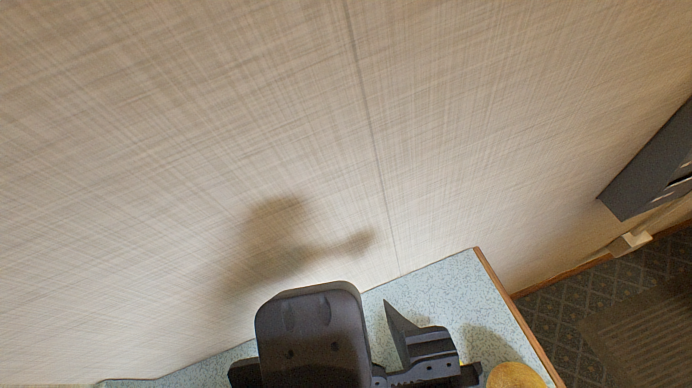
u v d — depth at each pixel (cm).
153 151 18.2
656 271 127.7
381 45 17.7
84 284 26.0
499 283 50.9
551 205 51.5
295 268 37.5
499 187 38.8
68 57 13.2
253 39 15.2
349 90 19.5
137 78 14.8
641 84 30.7
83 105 14.9
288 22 15.1
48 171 17.0
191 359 52.0
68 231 20.9
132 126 16.6
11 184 16.9
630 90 30.9
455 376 20.2
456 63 20.7
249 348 53.3
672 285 124.1
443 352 19.7
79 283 25.7
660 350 115.1
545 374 44.2
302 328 14.0
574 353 119.8
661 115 38.0
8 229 19.1
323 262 38.8
